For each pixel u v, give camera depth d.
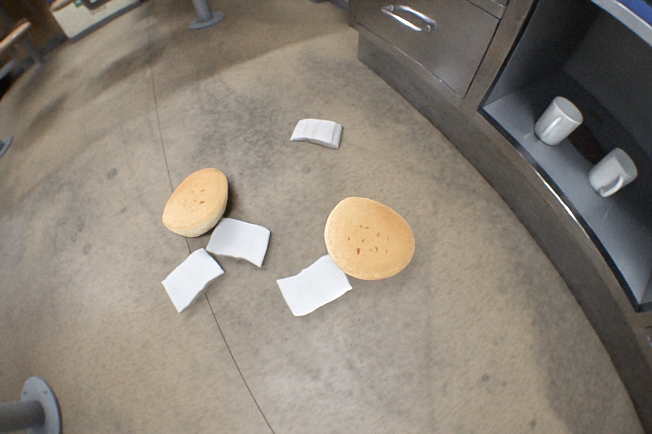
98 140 0.732
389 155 0.650
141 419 0.358
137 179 0.640
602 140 0.457
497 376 0.394
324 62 0.854
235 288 0.502
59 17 1.091
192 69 0.884
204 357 0.434
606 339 0.369
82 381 0.378
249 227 0.544
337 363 0.432
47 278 0.493
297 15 1.069
